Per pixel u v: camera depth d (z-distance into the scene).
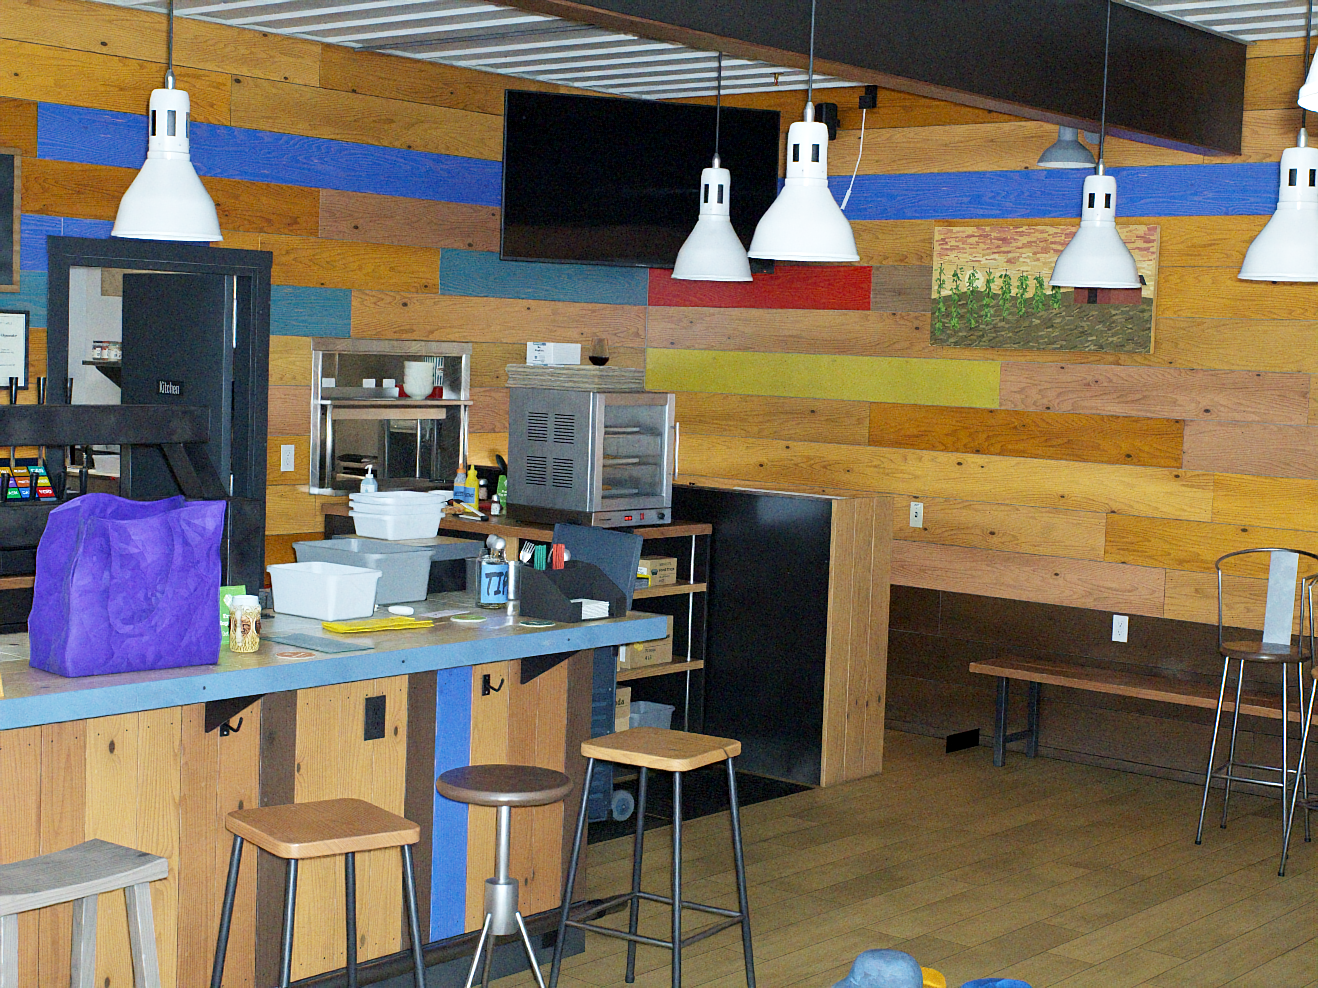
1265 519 8.524
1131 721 8.959
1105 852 7.506
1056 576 9.177
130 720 4.741
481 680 5.633
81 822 4.658
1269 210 8.469
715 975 5.875
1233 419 8.603
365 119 9.107
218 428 8.810
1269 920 6.668
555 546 5.768
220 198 8.527
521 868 5.817
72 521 4.553
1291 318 8.422
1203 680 8.730
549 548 8.715
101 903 4.717
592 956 6.013
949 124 9.464
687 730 8.786
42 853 4.584
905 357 9.684
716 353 10.409
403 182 9.311
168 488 9.144
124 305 9.405
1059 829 7.845
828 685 8.420
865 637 8.603
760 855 7.277
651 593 8.495
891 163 9.679
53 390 7.968
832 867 7.146
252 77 8.629
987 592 9.414
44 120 7.855
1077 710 9.131
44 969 4.611
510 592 6.054
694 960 6.010
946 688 9.577
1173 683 8.689
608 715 7.558
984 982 5.758
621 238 9.285
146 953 4.066
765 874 7.018
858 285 9.824
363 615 5.556
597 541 7.797
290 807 4.548
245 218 8.635
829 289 9.936
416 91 9.330
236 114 8.557
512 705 5.737
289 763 5.122
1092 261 5.972
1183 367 8.742
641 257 9.325
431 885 5.547
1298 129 8.376
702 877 6.949
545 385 8.463
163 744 4.820
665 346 10.628
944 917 6.565
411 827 4.405
